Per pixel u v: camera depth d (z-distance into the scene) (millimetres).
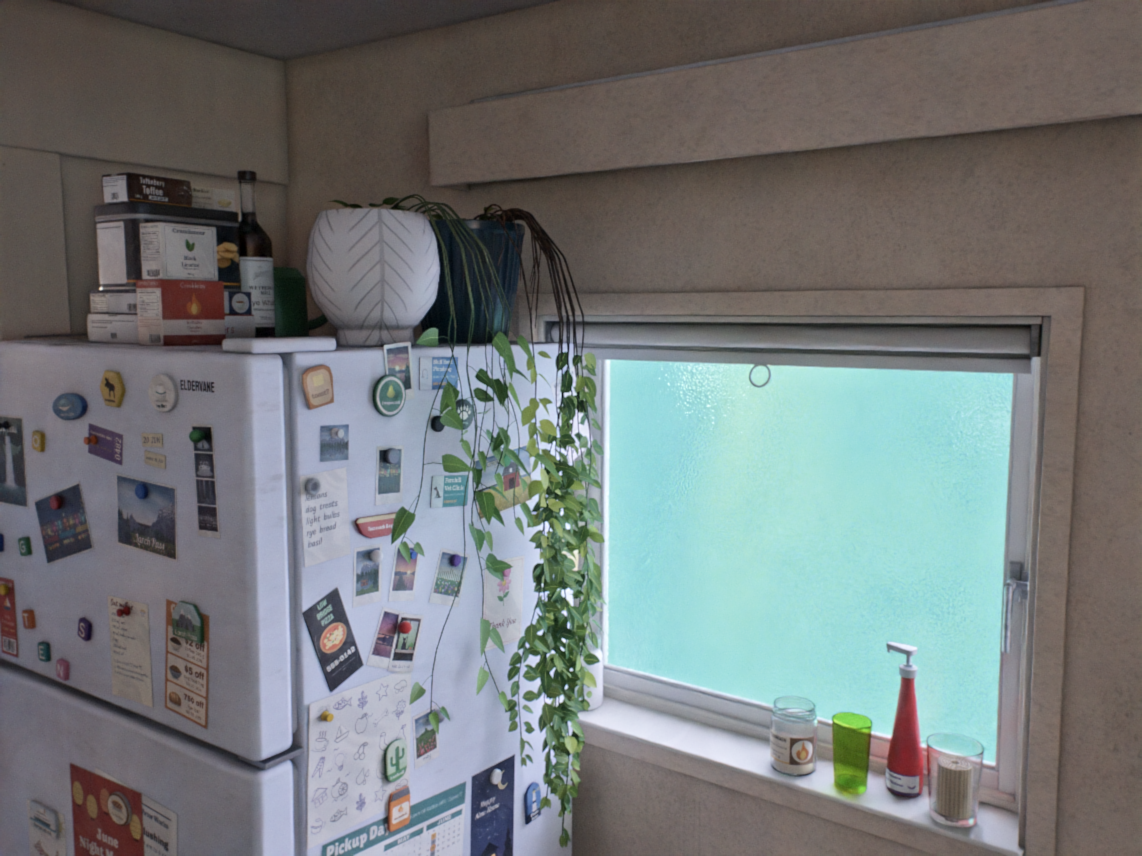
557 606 1664
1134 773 1408
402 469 1483
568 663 1730
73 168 1966
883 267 1549
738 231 1687
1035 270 1424
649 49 1758
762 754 1805
